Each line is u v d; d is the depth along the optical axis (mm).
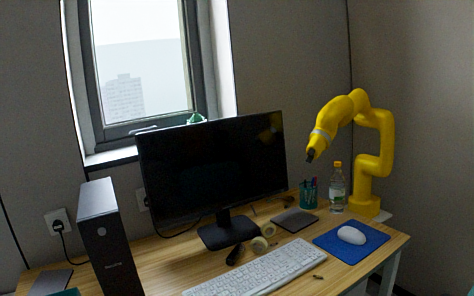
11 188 753
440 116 1065
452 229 1094
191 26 1178
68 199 869
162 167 855
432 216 1188
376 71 1315
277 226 1039
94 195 687
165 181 866
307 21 1240
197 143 895
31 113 752
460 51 905
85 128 1019
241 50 1099
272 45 1169
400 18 1107
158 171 851
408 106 1202
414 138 1211
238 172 977
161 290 736
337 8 1325
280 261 798
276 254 835
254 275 749
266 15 1122
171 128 851
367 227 942
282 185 1070
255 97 1180
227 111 1226
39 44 717
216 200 955
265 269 769
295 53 1241
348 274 728
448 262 1126
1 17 625
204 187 928
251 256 872
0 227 746
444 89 1017
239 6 1050
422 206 1233
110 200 647
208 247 923
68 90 804
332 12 1311
